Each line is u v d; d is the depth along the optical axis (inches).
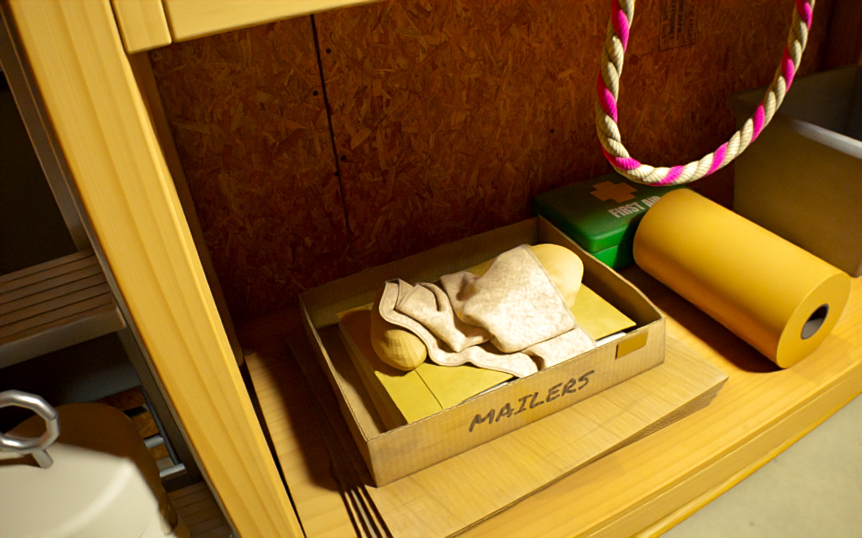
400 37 33.67
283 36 30.91
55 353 26.68
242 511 14.75
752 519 32.85
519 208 43.62
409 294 27.52
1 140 23.62
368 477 25.56
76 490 13.40
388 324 27.32
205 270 31.54
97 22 8.43
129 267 10.51
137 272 10.62
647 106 44.16
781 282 27.94
